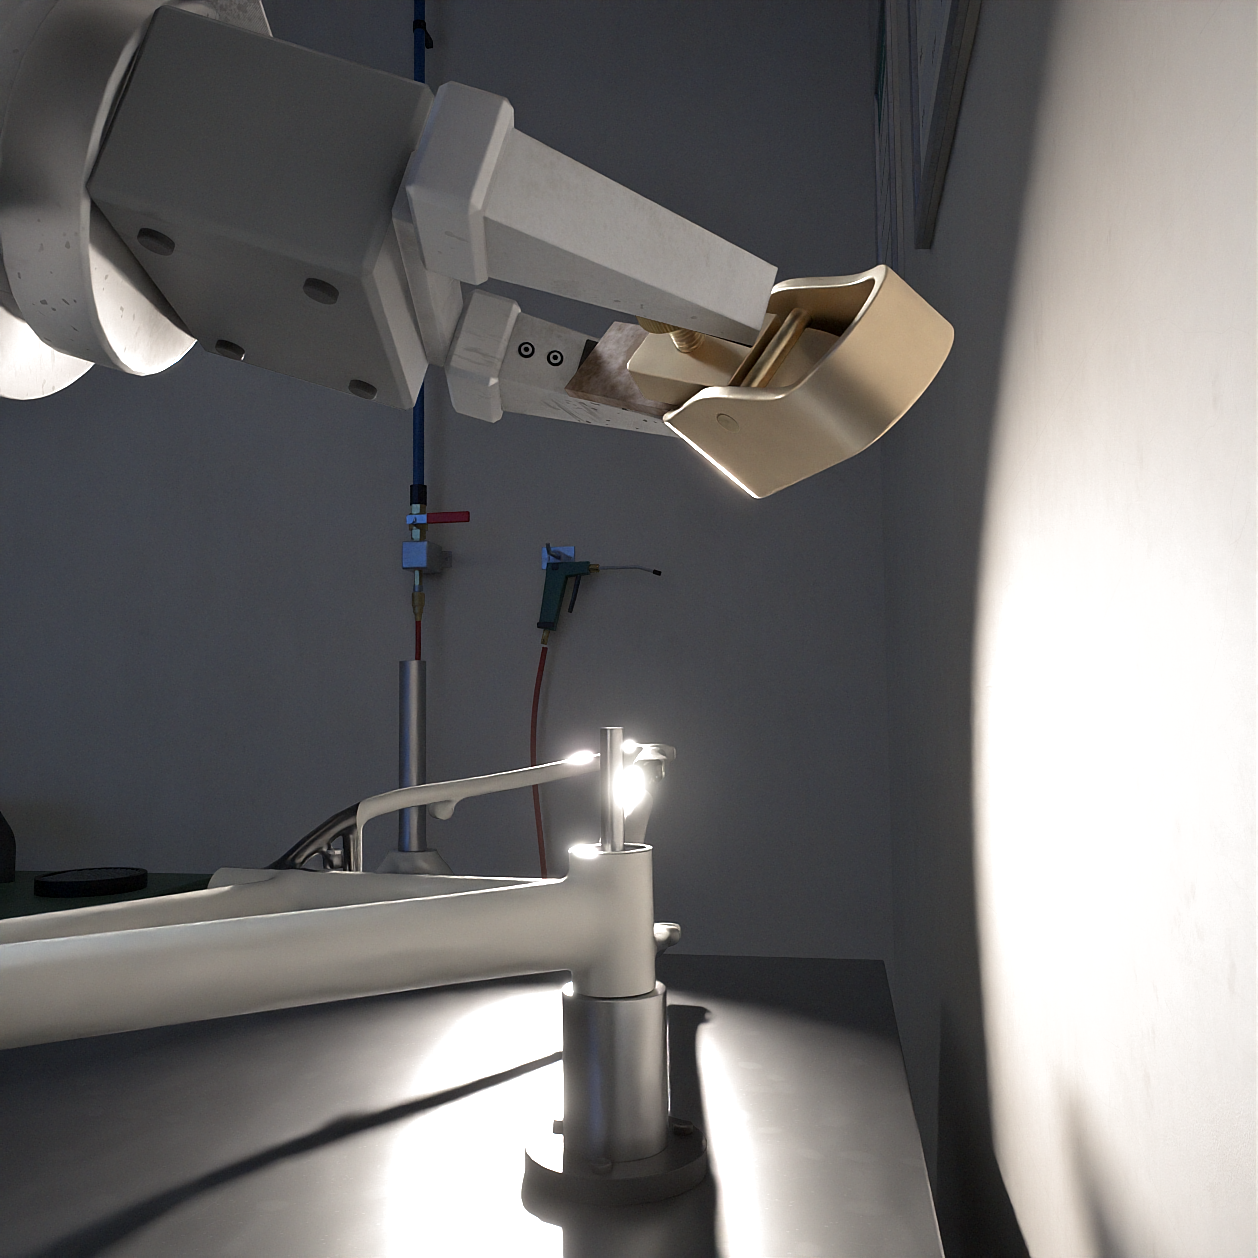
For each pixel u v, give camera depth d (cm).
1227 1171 27.0
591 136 204.1
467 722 200.9
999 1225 67.0
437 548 201.3
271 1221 50.0
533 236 18.0
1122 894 36.3
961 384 76.0
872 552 190.2
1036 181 48.0
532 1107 64.1
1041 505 48.6
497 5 209.1
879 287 18.0
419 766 119.0
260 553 210.3
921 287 105.0
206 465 213.5
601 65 204.6
